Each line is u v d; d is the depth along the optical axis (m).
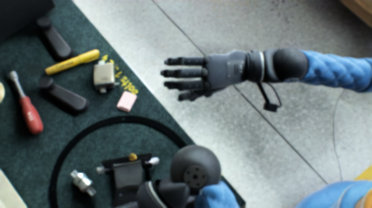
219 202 0.693
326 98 2.132
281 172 2.001
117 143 1.120
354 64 1.094
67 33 1.251
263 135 2.071
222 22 2.316
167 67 2.225
